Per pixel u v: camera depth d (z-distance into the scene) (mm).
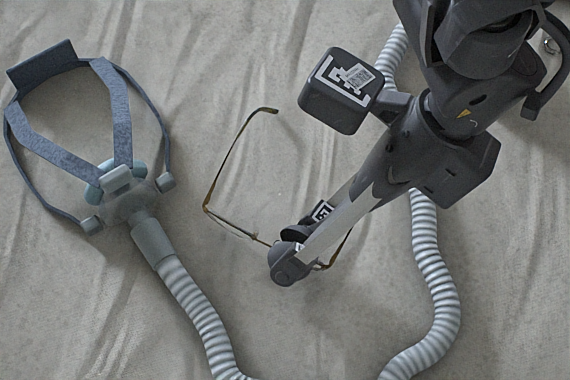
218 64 784
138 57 787
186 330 678
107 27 801
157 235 683
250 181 734
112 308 686
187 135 753
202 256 704
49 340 674
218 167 740
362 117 513
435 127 505
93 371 664
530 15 407
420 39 465
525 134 754
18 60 785
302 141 750
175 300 688
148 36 797
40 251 706
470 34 403
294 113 762
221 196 728
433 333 655
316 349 670
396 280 696
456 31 409
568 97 771
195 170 738
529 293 692
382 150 534
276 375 663
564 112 764
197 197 727
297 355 669
